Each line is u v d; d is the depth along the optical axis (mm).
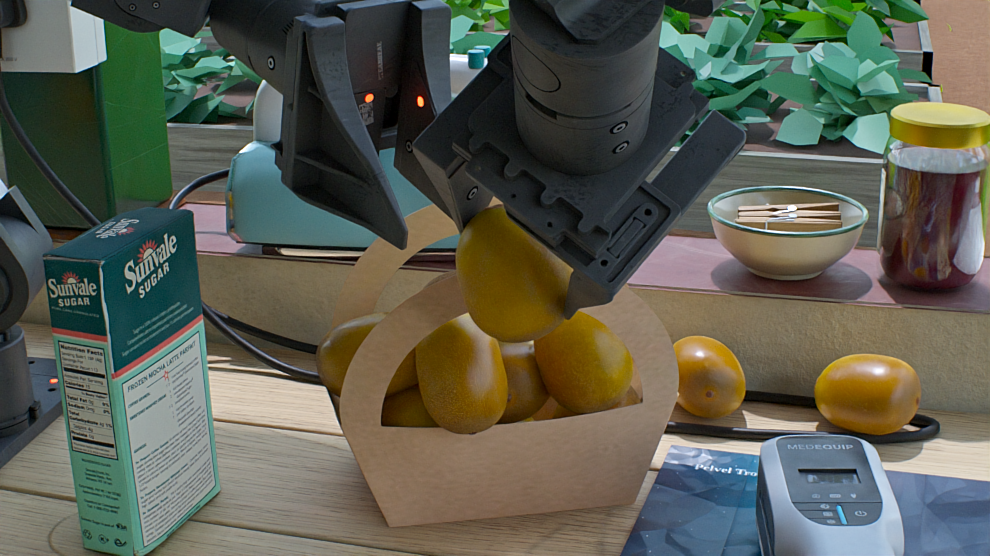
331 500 791
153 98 1071
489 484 758
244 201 986
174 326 734
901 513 757
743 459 825
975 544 721
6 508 781
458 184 623
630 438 763
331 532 756
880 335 889
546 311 650
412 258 973
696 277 938
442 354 704
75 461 715
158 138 1084
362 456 742
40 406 880
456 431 717
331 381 743
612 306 725
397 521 760
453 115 612
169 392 733
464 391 700
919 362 888
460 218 651
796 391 918
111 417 696
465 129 590
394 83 748
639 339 738
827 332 898
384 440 738
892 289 908
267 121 1001
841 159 3666
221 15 787
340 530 758
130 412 701
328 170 714
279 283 999
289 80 722
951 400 890
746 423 876
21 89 1011
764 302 903
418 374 720
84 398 698
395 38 732
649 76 519
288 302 1002
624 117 532
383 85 744
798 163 3690
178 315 738
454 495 758
